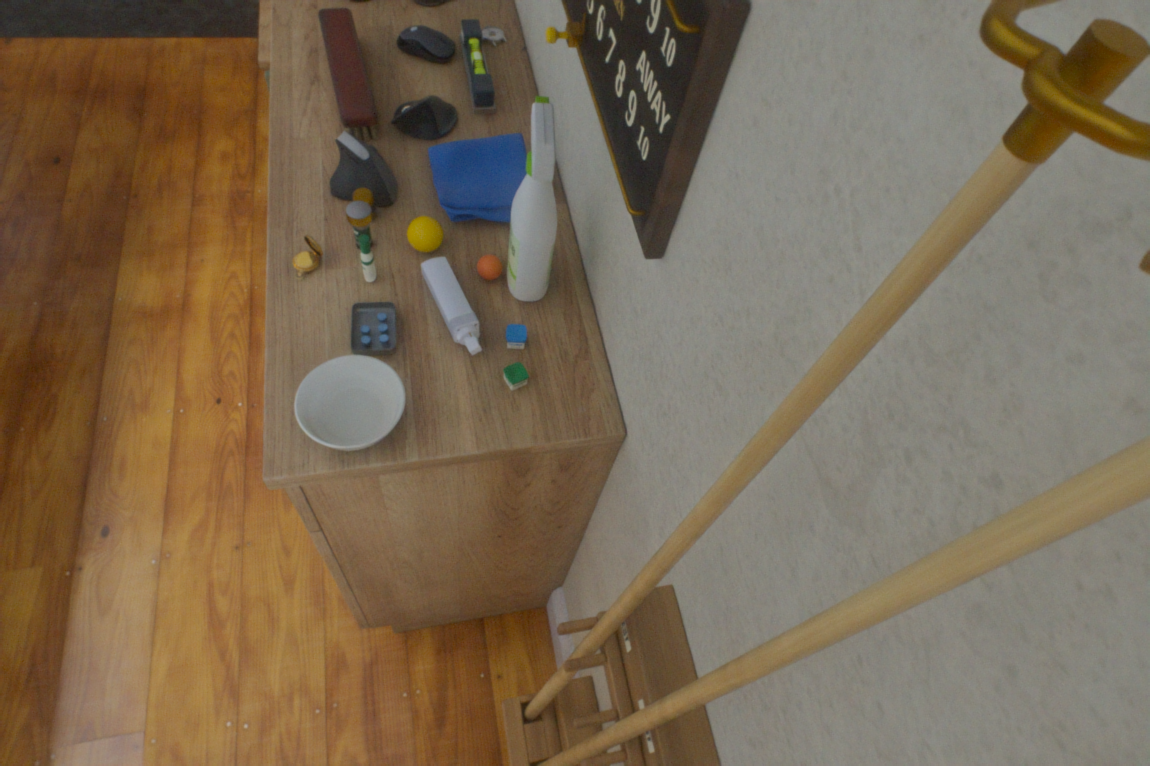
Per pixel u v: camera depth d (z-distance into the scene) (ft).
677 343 2.325
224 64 8.036
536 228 2.898
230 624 5.058
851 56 1.308
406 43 4.004
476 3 4.413
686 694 1.751
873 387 1.345
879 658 1.415
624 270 2.810
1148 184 0.813
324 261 3.243
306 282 3.170
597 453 3.136
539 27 3.868
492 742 4.893
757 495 1.869
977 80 1.034
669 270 2.328
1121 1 0.822
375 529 3.371
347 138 3.334
